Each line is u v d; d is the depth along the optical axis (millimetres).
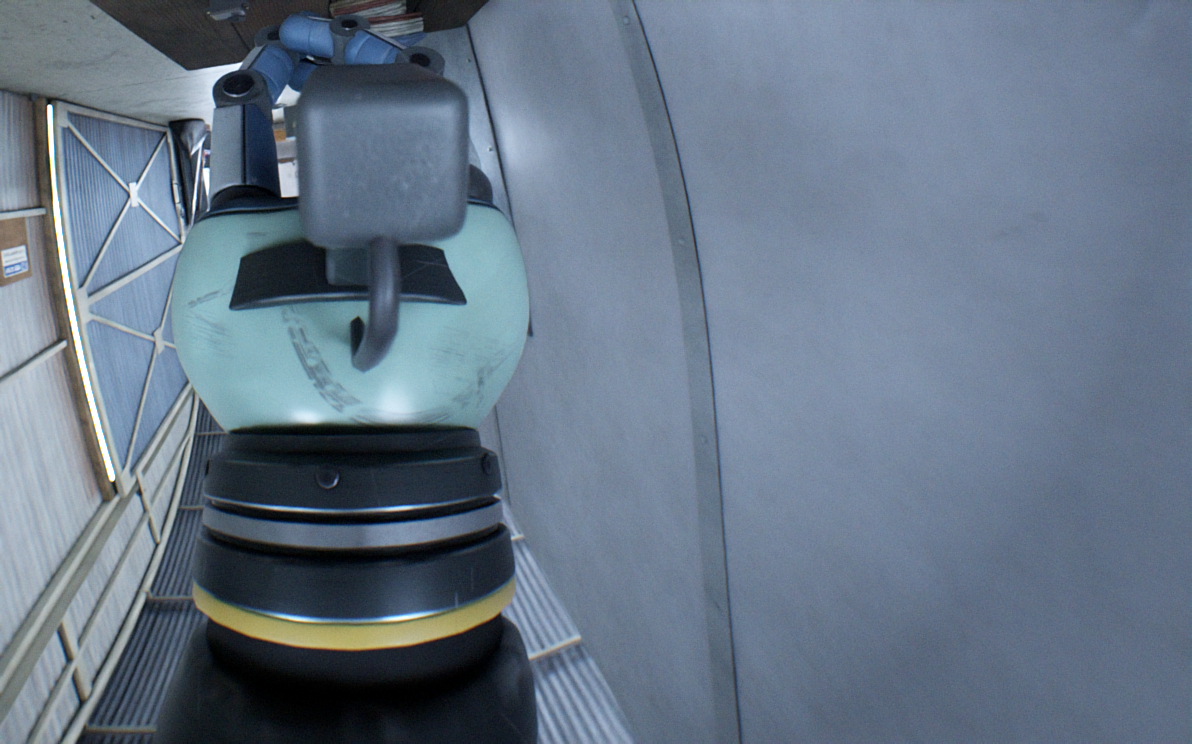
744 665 184
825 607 143
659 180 452
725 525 264
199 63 840
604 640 422
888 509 131
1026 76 105
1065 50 89
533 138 798
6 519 1478
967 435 104
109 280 3748
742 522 245
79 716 1034
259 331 69
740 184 330
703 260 374
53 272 3007
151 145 5926
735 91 336
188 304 80
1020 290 99
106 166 4338
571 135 661
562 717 963
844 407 185
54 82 3077
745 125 325
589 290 616
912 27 168
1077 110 84
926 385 134
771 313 275
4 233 2546
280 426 56
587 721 903
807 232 249
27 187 3071
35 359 2371
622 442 482
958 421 111
